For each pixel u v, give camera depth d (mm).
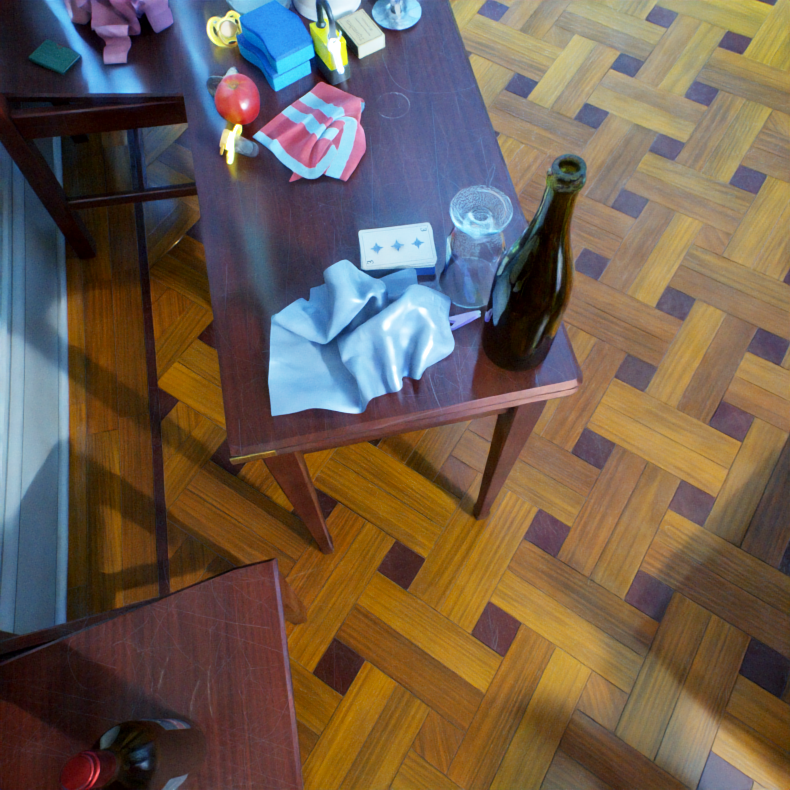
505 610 1407
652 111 2003
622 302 1727
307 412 795
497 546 1462
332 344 829
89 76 1430
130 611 978
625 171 1910
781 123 1974
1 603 1228
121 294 1742
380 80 1027
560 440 1567
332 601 1415
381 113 999
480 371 817
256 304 860
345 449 1559
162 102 1435
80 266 1778
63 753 906
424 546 1462
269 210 924
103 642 961
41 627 1333
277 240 903
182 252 1799
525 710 1331
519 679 1353
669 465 1541
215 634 963
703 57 2090
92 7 1429
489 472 1197
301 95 1014
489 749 1303
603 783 1282
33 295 1581
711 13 2167
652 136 1963
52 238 1767
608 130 1975
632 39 2128
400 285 850
